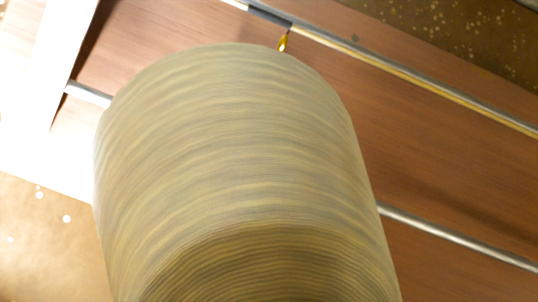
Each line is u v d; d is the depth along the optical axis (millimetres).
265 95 199
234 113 191
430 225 402
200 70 208
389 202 442
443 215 450
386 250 178
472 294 447
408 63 460
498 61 501
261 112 192
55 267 401
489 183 463
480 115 469
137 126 201
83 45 407
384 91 453
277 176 173
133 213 181
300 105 201
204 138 185
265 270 158
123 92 217
